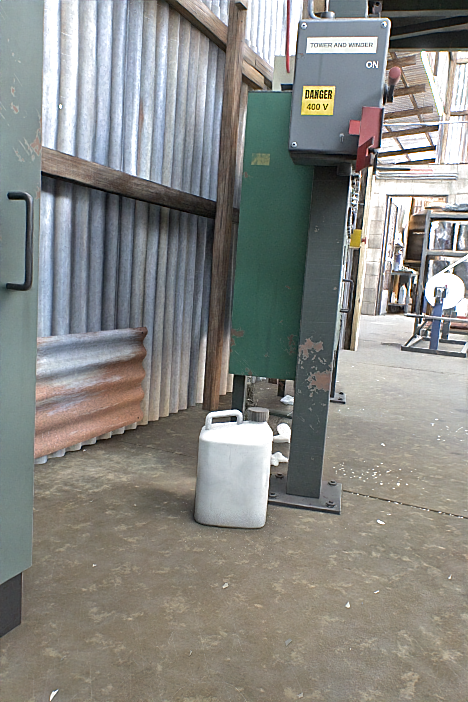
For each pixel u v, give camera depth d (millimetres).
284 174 1503
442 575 1171
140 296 2003
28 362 834
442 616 1025
